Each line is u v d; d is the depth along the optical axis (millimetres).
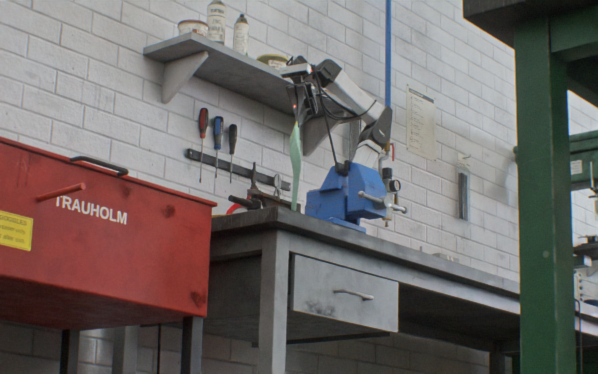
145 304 2685
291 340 3526
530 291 1354
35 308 2795
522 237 1377
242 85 3844
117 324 3003
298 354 3968
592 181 5005
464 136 5041
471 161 5056
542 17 1427
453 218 4871
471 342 4641
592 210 5937
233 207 3305
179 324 3278
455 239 4858
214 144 3785
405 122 4696
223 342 3693
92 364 3268
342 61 4422
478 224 5022
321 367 4053
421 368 4526
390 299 3265
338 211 3076
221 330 3366
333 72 3462
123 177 2683
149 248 2719
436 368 4607
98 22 3481
